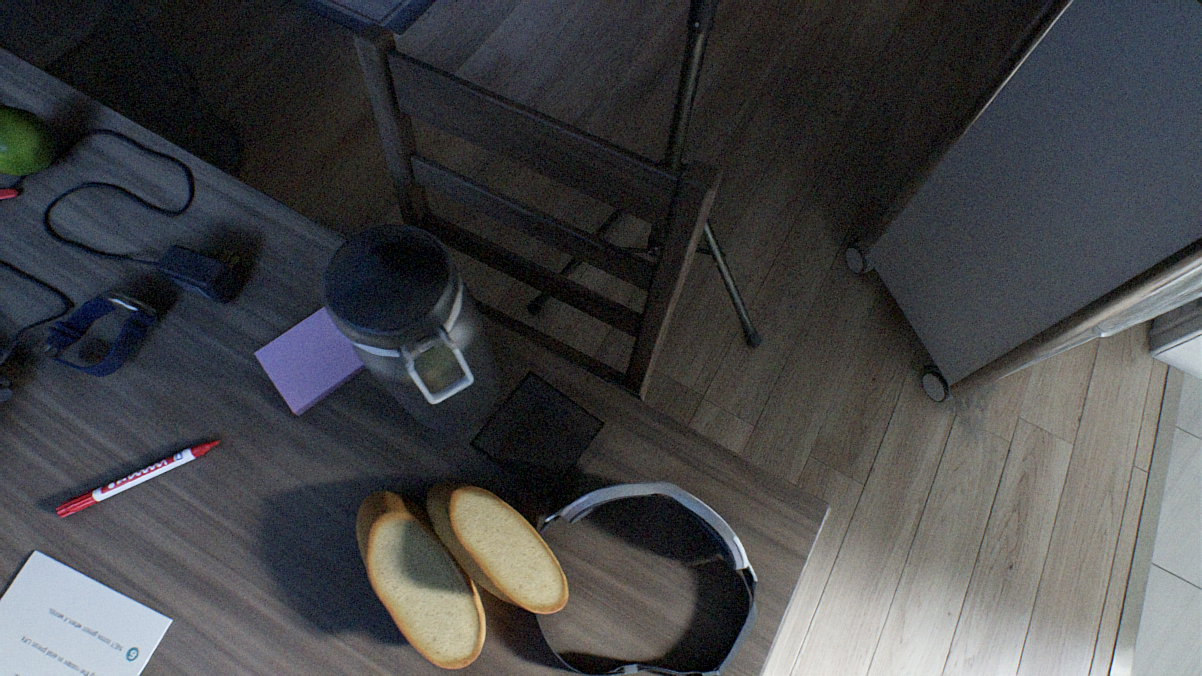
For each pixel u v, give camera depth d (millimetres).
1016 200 1002
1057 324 1000
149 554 510
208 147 1442
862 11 1901
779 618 509
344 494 537
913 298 1325
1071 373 1426
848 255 1497
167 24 1777
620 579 517
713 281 1490
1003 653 1179
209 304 605
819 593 1213
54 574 499
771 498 549
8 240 627
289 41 1765
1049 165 927
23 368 571
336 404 569
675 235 607
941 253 1202
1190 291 1178
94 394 564
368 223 1522
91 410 558
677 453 562
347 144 1619
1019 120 949
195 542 516
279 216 650
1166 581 1243
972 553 1254
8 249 622
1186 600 1229
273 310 605
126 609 491
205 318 599
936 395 1355
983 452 1341
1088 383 1417
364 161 1598
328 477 542
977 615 1206
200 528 520
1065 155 898
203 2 1818
